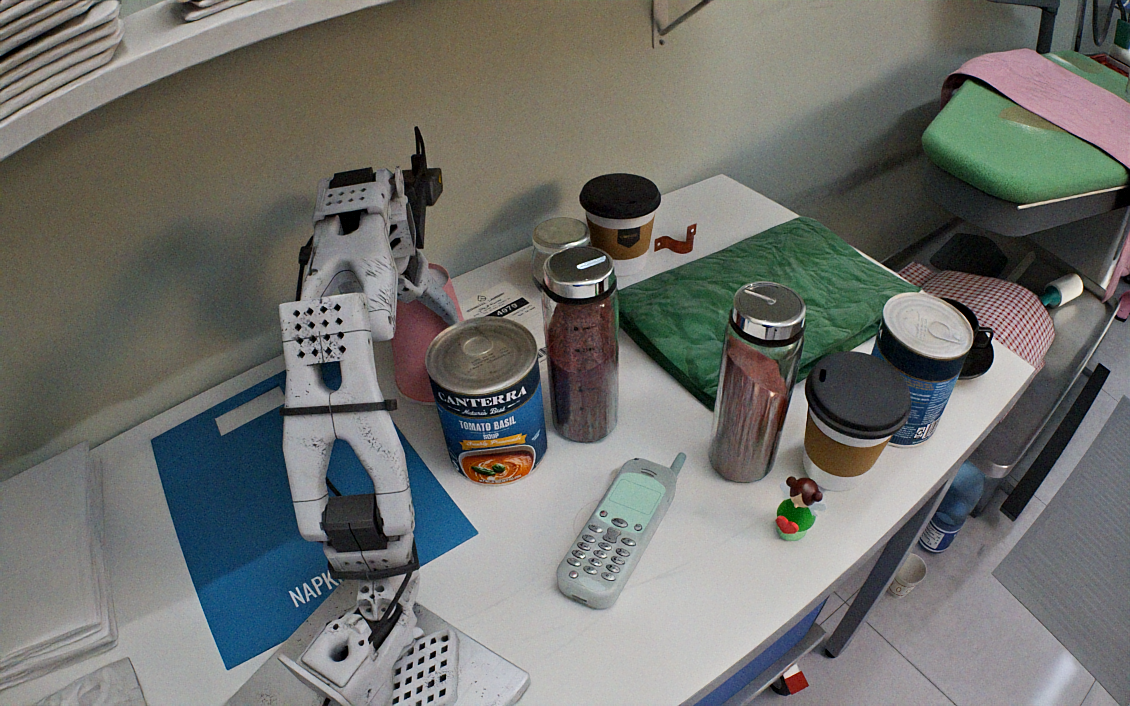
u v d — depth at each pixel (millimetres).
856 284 728
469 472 569
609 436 610
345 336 364
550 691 434
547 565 513
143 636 453
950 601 1191
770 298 468
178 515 547
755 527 528
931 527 1245
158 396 668
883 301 693
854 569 506
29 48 223
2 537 471
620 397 645
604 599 469
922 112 1289
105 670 416
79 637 417
